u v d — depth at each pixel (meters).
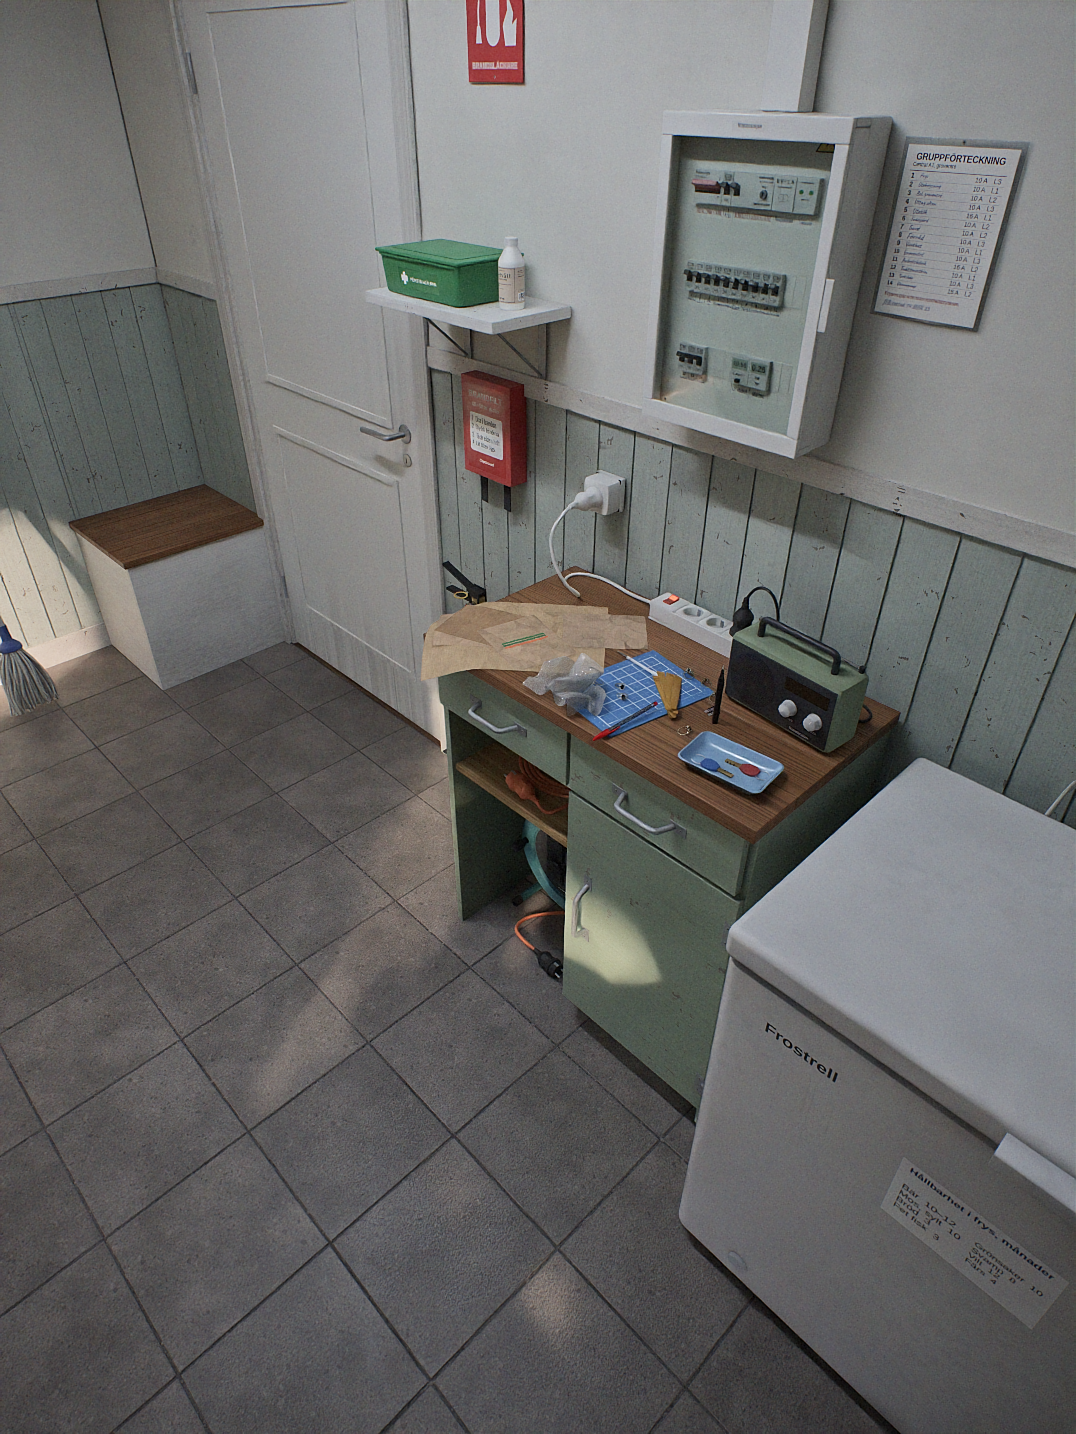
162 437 3.205
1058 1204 0.922
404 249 1.782
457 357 2.041
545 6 1.526
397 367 2.246
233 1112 1.874
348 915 2.308
